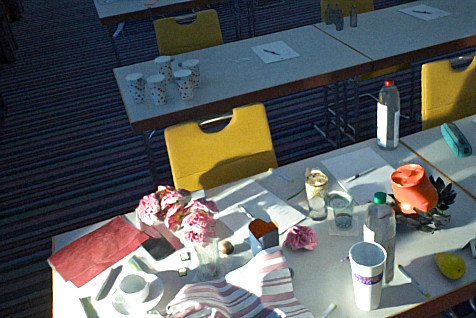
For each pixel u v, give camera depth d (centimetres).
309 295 133.2
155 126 237.2
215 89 254.8
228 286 137.5
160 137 365.6
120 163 339.3
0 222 294.2
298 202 168.2
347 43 294.3
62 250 157.1
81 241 160.1
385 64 272.9
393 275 132.7
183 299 127.0
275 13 609.5
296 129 357.2
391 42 289.0
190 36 307.9
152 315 132.3
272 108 389.3
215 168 188.2
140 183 316.0
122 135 373.8
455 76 210.7
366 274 119.9
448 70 208.8
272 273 134.3
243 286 134.9
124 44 560.1
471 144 189.0
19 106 438.1
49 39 603.4
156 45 546.8
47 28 646.2
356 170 180.4
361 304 126.9
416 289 131.6
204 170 186.9
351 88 407.2
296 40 307.0
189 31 306.9
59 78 487.8
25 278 251.6
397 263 140.2
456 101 214.7
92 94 446.1
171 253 152.4
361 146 195.0
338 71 262.9
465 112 217.8
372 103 380.9
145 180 318.4
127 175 325.5
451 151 186.1
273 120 372.1
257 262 137.8
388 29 308.7
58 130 390.8
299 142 341.2
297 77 258.2
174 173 182.8
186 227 151.6
